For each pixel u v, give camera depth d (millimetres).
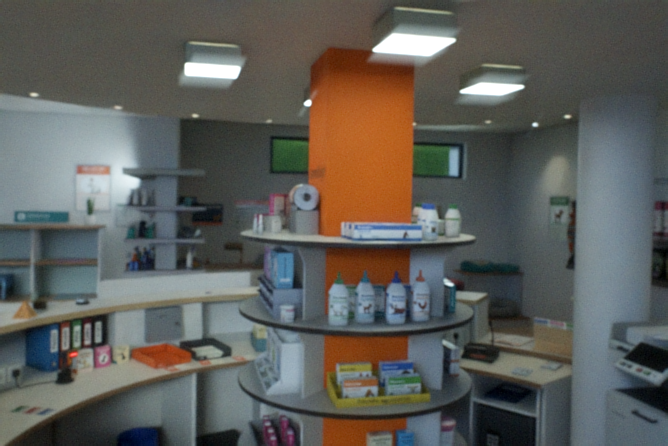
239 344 4382
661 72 2703
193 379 3822
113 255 7937
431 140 8939
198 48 2292
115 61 2663
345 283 2384
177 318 4194
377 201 2404
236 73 2446
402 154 2422
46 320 3515
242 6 1858
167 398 4127
